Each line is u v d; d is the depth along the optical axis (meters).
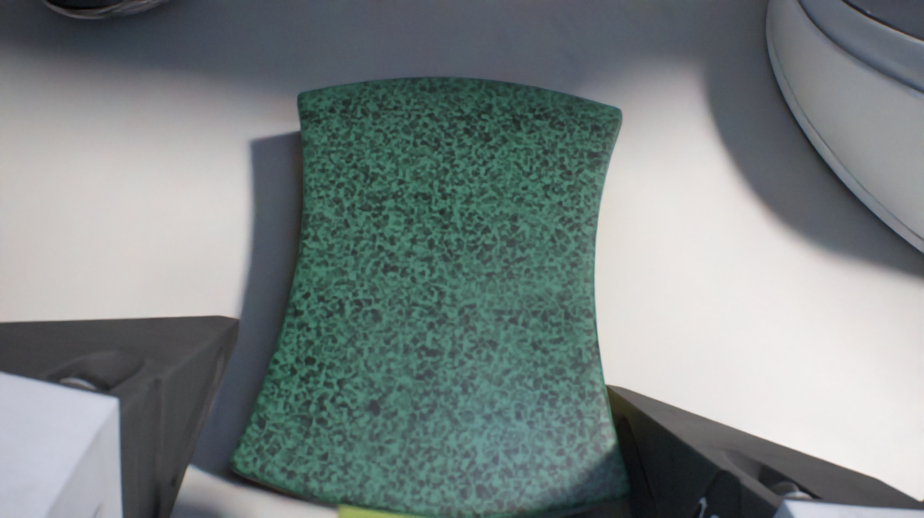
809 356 0.149
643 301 0.154
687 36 0.185
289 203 0.165
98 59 0.184
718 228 0.161
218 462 0.141
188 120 0.175
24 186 0.168
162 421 0.085
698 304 0.154
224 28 0.187
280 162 0.169
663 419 0.116
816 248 0.159
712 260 0.158
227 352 0.124
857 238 0.160
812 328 0.151
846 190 0.165
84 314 0.154
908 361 0.148
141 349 0.092
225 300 0.155
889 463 0.139
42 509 0.051
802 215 0.163
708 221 0.162
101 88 0.180
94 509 0.062
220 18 0.189
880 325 0.151
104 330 0.097
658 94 0.177
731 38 0.184
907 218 0.151
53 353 0.080
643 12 0.188
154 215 0.164
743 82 0.178
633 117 0.174
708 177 0.167
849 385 0.146
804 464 0.100
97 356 0.084
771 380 0.147
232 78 0.180
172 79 0.180
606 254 0.159
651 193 0.165
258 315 0.154
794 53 0.161
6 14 0.193
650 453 0.113
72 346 0.085
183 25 0.188
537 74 0.179
